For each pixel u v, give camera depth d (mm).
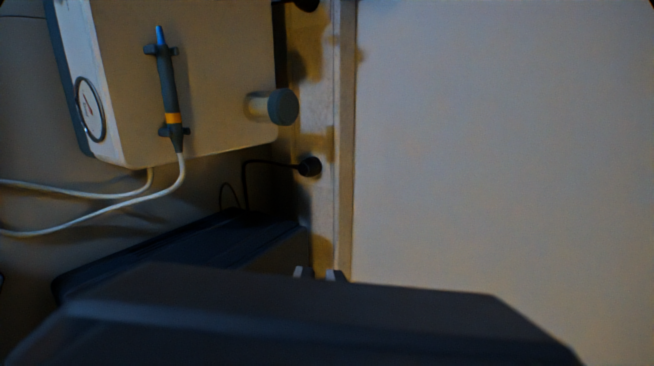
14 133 286
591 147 328
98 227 365
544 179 362
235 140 379
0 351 296
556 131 342
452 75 388
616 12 286
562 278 380
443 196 441
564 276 378
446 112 406
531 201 377
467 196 421
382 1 412
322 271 562
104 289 53
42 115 302
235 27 348
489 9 346
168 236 426
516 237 399
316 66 445
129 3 251
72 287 308
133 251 380
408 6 395
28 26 279
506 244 408
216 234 429
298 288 63
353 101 476
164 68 269
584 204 346
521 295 415
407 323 52
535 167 364
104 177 362
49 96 304
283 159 608
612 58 298
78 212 344
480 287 447
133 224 402
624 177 318
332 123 457
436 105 411
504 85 359
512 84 354
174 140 292
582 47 309
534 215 379
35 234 309
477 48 364
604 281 355
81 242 352
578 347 391
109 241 379
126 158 271
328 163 481
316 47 436
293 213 636
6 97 276
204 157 482
